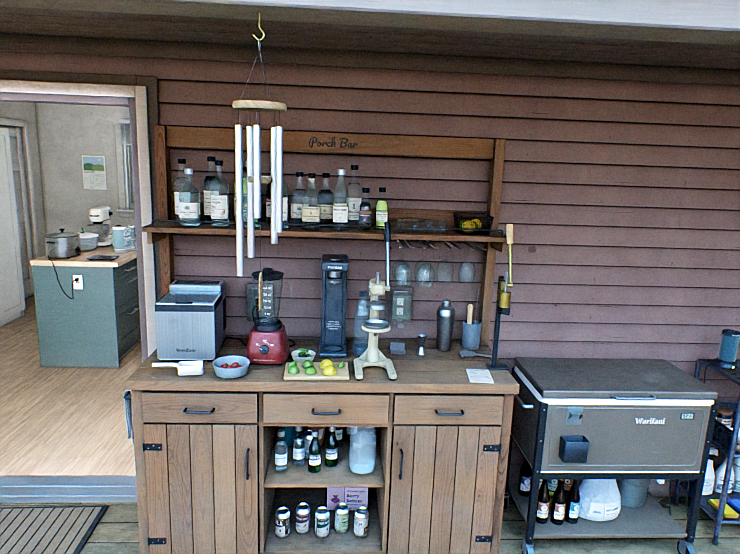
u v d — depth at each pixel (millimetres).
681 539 2673
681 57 2428
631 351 2977
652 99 2701
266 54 2539
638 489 2785
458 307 2872
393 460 2367
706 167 2786
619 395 2454
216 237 2729
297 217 2558
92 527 2720
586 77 2643
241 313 2804
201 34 2323
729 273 2922
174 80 2569
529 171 2746
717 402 3074
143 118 2562
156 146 2511
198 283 2600
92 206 7111
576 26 1213
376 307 2291
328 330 2650
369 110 2634
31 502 2907
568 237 2825
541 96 2681
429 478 2394
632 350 2977
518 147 2720
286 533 2534
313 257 2765
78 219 7135
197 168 2644
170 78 2554
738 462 2990
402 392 2298
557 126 2710
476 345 2728
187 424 2282
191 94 2578
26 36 2465
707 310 2958
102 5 1185
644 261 2873
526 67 2617
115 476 3162
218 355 2531
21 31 2399
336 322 2644
